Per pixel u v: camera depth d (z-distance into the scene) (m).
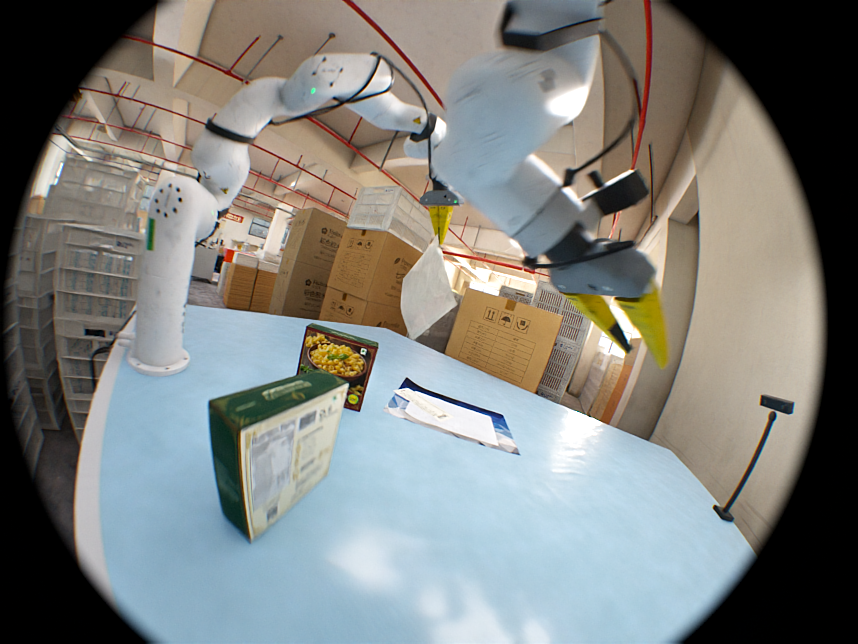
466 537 0.198
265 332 0.636
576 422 0.703
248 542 0.117
